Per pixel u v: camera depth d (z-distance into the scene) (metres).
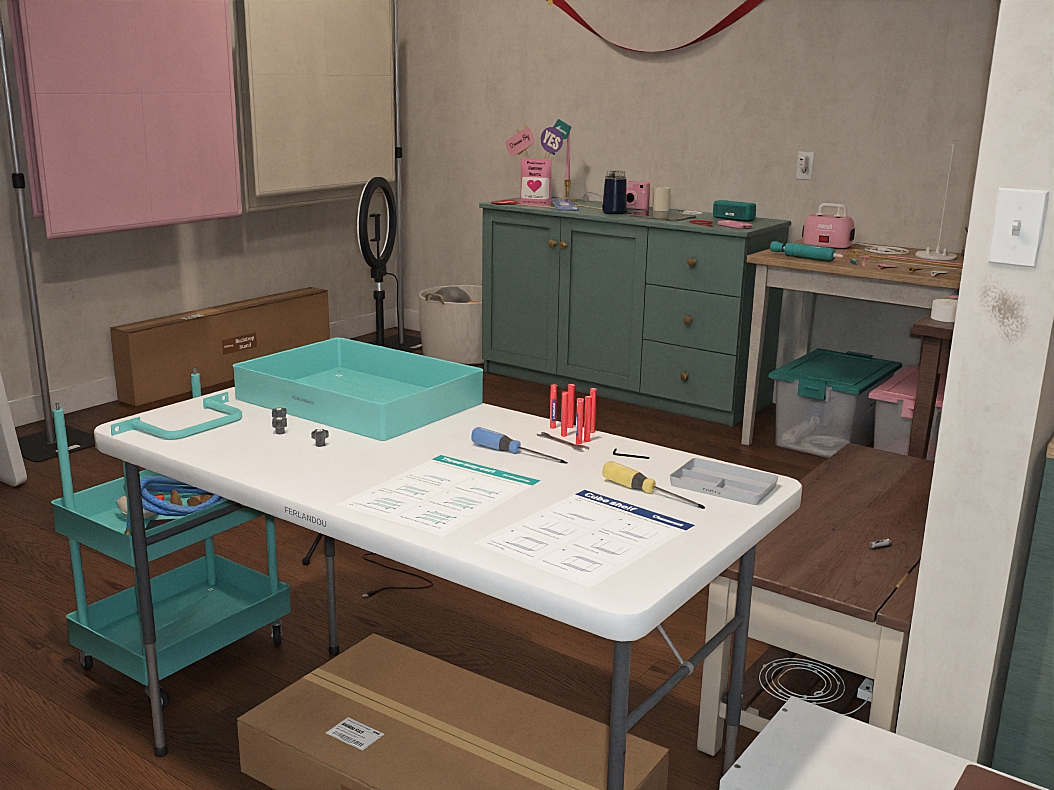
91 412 4.415
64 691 2.460
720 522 1.650
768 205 4.527
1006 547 1.706
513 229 4.794
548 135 4.904
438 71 5.390
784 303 4.590
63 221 3.878
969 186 4.038
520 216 4.745
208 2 4.204
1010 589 1.761
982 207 1.606
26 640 2.673
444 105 5.419
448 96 5.390
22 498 3.537
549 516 1.658
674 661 2.636
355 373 2.396
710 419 4.457
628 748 2.084
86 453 3.953
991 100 1.564
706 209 4.701
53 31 3.713
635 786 1.974
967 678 1.797
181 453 1.896
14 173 3.729
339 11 4.771
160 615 2.641
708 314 4.310
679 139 4.697
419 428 2.052
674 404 4.543
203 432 2.006
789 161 4.428
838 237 4.123
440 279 5.714
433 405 2.076
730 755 1.942
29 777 2.163
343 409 2.018
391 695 2.244
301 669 2.569
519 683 2.528
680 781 2.190
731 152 4.569
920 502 2.463
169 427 2.030
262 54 4.467
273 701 2.215
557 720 2.169
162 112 4.129
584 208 4.727
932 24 3.980
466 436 2.013
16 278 4.120
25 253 3.814
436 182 5.570
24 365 4.215
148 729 2.326
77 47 3.795
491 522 1.634
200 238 4.791
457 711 2.193
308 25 4.640
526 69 5.078
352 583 3.001
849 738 1.813
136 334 4.439
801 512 2.394
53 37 3.717
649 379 4.549
